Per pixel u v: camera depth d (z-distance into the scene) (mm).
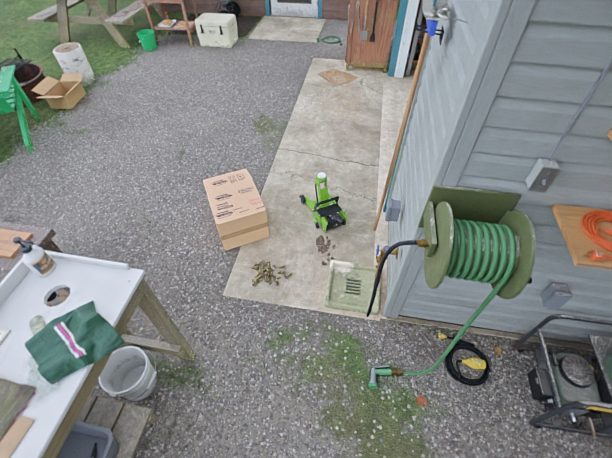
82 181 3080
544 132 1061
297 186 3000
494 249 1108
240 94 4103
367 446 1706
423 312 2004
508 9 823
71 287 1298
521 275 1081
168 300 2268
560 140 1041
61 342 1147
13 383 1040
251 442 1722
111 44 5226
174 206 2852
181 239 2615
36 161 3288
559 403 1542
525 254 1074
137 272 1342
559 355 1764
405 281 1778
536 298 1708
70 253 2536
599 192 1183
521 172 1172
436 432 1742
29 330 1183
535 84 950
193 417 1801
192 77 4423
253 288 2323
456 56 1235
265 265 2435
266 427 1768
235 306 2234
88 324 1161
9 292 1272
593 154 1072
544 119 1019
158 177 3102
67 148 3422
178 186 3017
